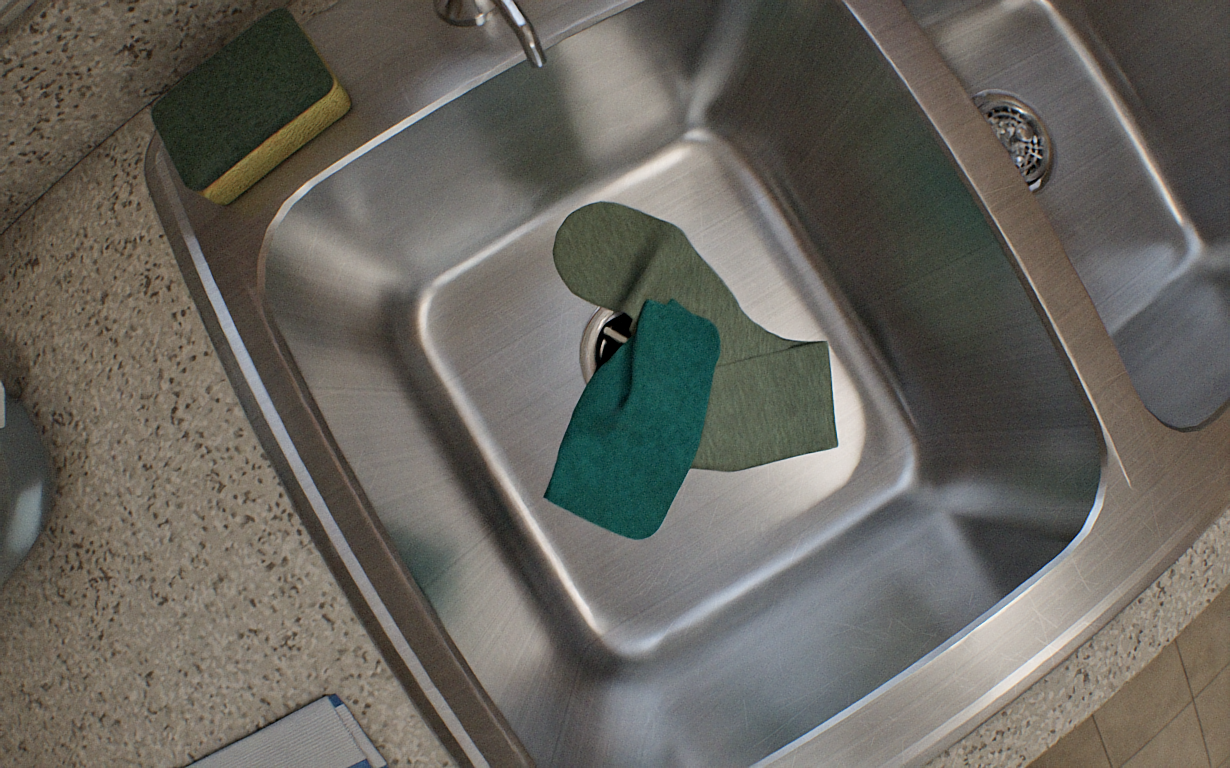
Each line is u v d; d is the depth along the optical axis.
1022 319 0.319
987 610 0.304
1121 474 0.299
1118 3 0.440
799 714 0.315
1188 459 0.299
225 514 0.300
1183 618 0.298
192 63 0.302
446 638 0.297
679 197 0.498
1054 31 0.505
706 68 0.413
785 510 0.489
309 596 0.298
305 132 0.294
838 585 0.424
